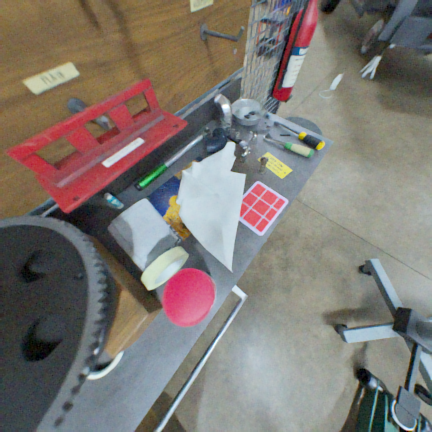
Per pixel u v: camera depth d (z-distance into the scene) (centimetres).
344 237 132.7
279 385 93.5
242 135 64.1
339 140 182.9
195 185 50.2
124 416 30.2
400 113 204.3
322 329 105.3
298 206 145.5
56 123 30.7
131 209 47.9
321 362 98.0
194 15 38.8
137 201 50.8
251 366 97.2
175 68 42.7
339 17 351.8
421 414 83.7
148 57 36.3
